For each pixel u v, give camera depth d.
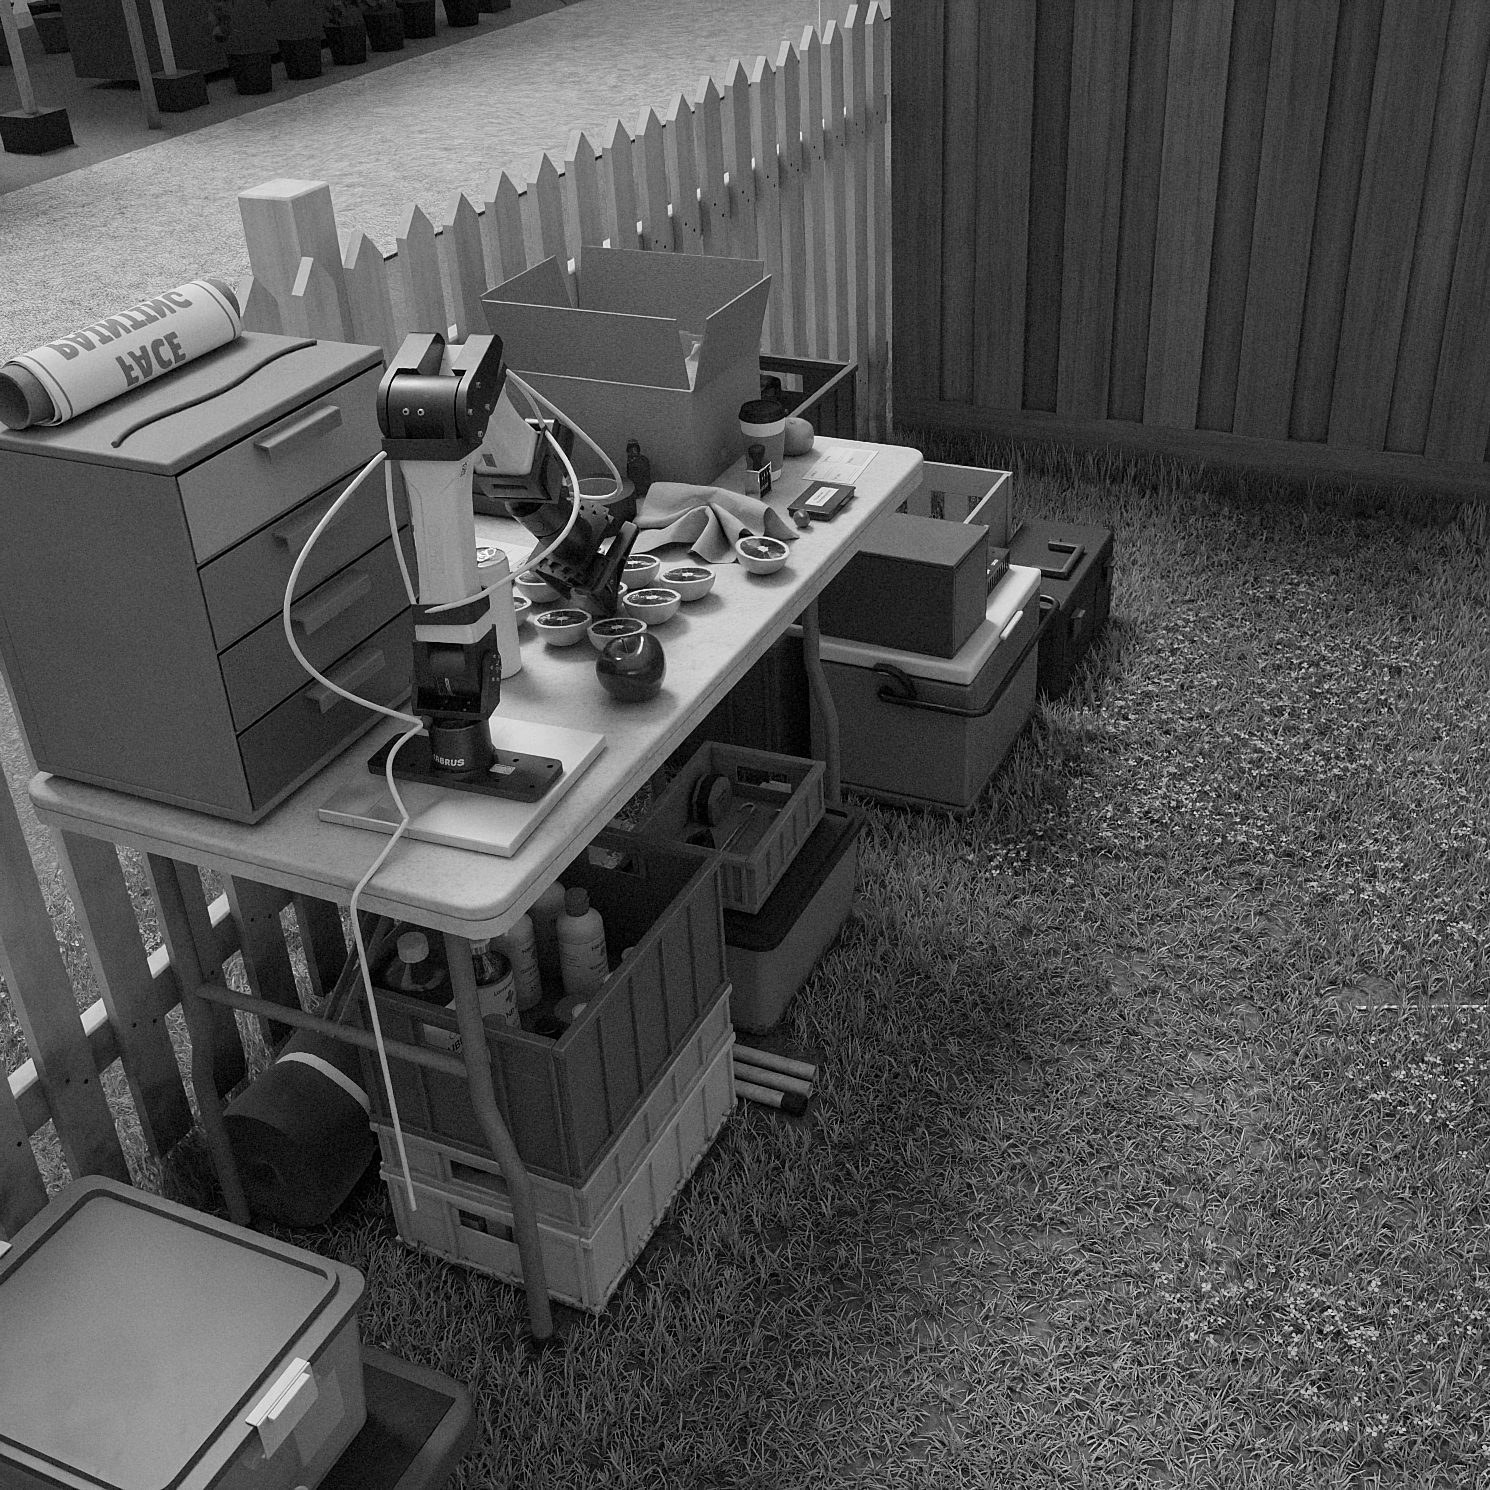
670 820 2.598
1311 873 2.816
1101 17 3.711
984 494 3.570
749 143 3.353
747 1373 2.037
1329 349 3.861
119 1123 2.438
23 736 1.981
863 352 4.100
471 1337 2.091
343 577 1.810
